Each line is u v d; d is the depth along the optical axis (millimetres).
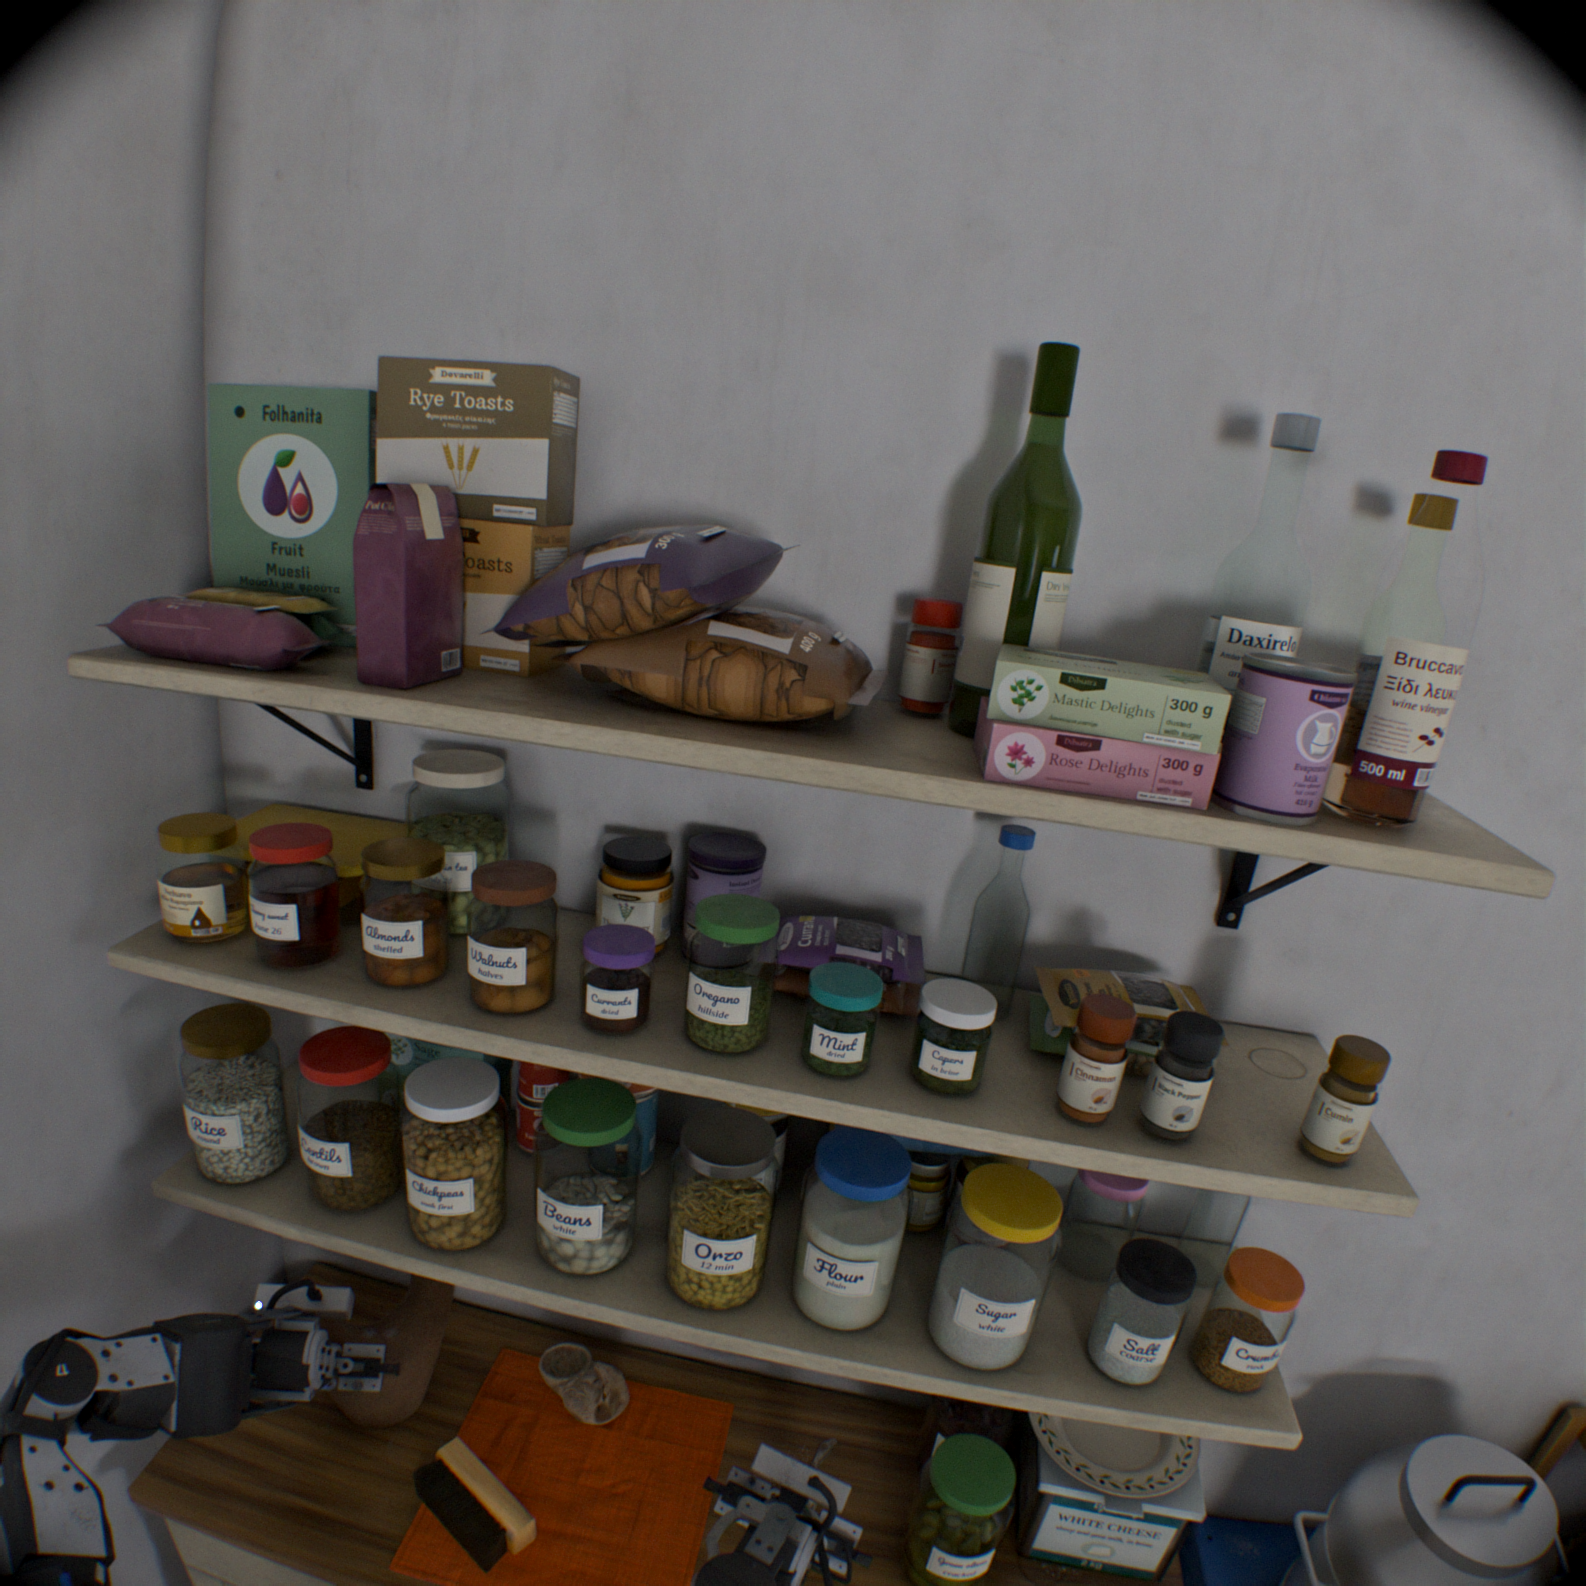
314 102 780
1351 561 764
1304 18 636
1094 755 617
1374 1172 692
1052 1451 922
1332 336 712
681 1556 922
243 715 992
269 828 813
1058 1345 839
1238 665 701
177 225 798
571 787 952
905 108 713
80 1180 875
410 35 749
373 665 699
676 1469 1020
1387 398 719
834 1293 813
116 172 712
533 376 721
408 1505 934
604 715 692
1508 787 795
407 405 736
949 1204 962
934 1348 826
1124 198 708
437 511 702
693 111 739
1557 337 676
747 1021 752
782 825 926
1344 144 664
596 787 947
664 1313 834
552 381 722
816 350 785
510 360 829
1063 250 728
